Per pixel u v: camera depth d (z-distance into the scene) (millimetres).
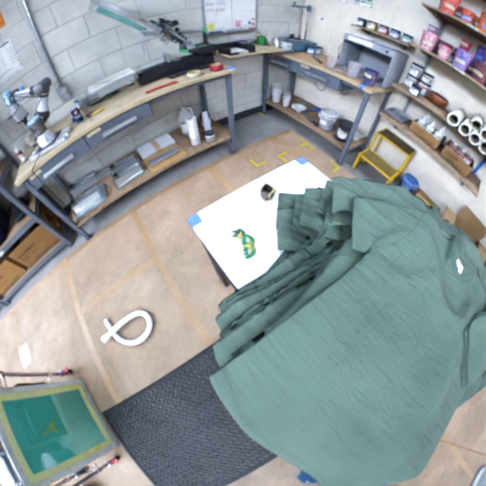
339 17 1160
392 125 1656
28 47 418
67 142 865
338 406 273
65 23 481
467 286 364
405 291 350
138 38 943
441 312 317
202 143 1775
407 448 203
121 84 1006
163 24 779
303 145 2105
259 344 352
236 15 1159
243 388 325
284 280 514
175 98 1630
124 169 1526
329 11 1165
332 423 262
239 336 432
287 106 2174
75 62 778
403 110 1435
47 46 523
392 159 1914
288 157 2005
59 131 876
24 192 1159
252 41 1485
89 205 1447
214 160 1972
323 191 703
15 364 977
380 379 277
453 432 821
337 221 520
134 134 1658
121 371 1126
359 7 940
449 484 546
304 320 345
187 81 1102
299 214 723
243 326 431
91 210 1446
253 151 2037
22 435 353
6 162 793
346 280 391
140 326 1278
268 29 1432
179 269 1471
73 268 1442
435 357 289
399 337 306
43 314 1237
